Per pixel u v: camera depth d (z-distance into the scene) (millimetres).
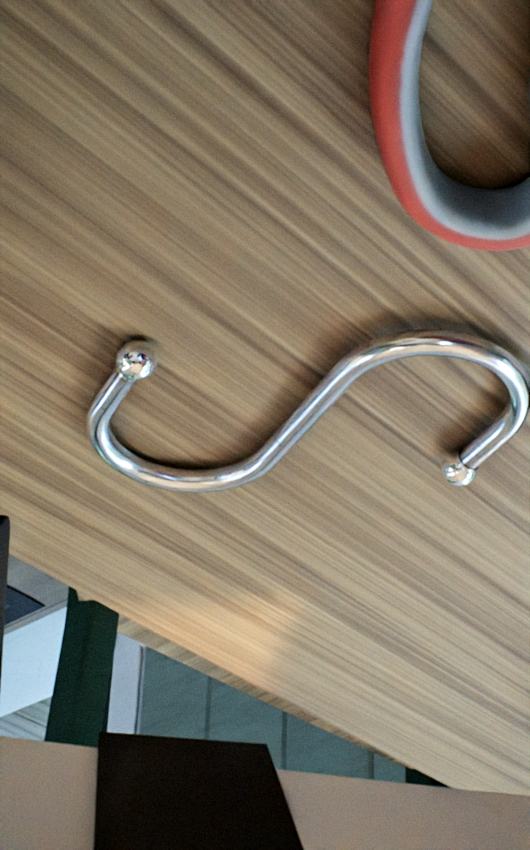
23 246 267
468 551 345
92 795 91
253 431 310
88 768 96
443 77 232
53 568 357
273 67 232
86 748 101
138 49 230
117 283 274
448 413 303
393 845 88
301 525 338
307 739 1505
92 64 232
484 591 360
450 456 310
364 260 267
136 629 986
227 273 271
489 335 283
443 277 270
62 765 96
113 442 308
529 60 229
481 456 304
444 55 229
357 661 391
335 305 277
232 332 285
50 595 1858
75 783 93
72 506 335
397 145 229
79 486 328
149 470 316
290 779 99
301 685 403
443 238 246
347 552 347
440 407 302
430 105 237
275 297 276
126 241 265
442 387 296
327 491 327
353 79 233
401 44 213
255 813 88
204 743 102
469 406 301
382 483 324
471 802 98
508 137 242
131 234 263
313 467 320
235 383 297
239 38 227
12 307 280
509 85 233
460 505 330
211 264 269
